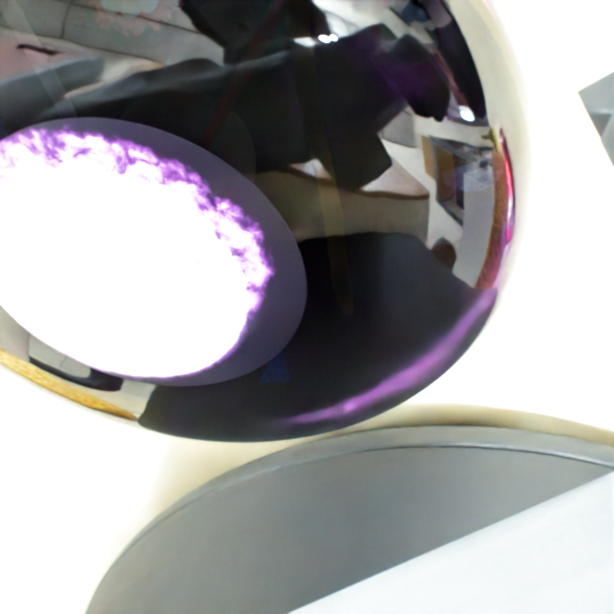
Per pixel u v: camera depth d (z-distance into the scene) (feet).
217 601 0.573
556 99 0.530
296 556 0.570
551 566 0.190
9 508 0.732
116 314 0.453
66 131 0.401
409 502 0.575
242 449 0.676
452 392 0.631
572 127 0.536
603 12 0.505
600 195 0.553
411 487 0.582
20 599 0.779
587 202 0.556
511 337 0.605
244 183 0.400
